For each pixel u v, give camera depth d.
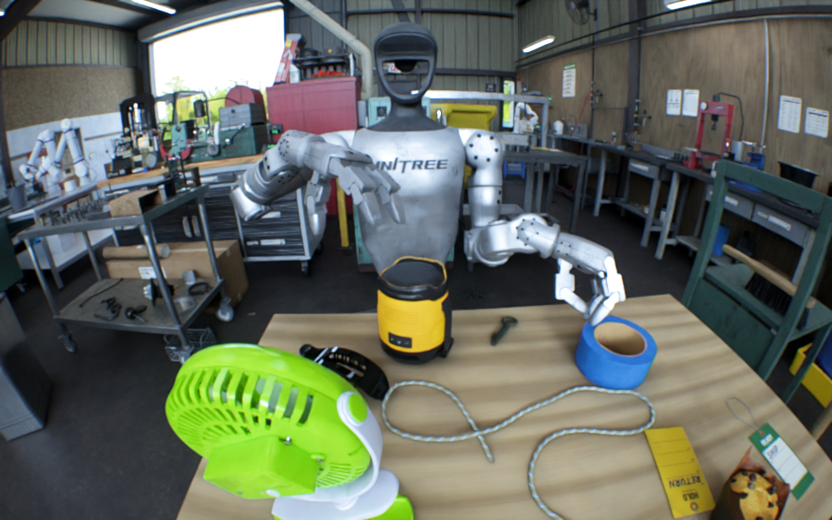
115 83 6.048
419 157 0.551
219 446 0.178
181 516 0.219
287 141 0.448
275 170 0.476
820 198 0.303
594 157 4.213
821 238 0.309
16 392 0.803
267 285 2.368
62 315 1.366
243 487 0.164
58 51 3.963
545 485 0.265
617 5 3.386
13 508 0.471
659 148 3.056
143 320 1.369
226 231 2.297
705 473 0.225
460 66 7.576
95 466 0.856
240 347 0.170
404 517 0.242
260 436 0.164
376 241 0.622
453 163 0.563
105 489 0.780
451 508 0.254
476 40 7.278
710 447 0.252
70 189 2.702
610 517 0.218
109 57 5.718
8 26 2.052
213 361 0.162
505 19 7.016
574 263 0.431
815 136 1.113
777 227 1.291
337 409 0.170
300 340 0.493
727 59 1.808
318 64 3.271
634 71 3.223
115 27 5.429
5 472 0.589
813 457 0.163
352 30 7.114
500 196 0.604
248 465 0.150
